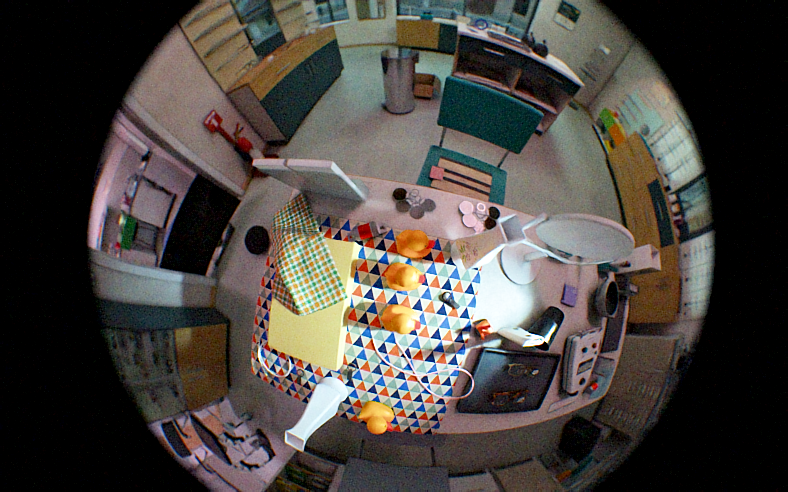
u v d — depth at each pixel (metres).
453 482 0.559
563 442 0.589
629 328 0.898
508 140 0.636
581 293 0.403
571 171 1.376
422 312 0.413
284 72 0.938
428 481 0.281
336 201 0.486
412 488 0.246
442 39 1.681
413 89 1.289
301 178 0.355
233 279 1.161
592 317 0.379
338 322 0.363
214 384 0.679
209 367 0.689
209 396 0.569
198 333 0.668
